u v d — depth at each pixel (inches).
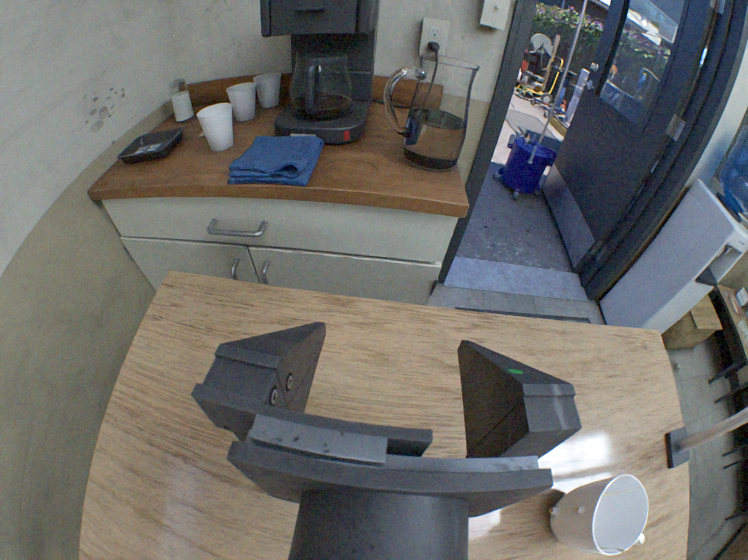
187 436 9.77
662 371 12.50
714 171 25.34
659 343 13.83
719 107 16.52
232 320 13.43
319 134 21.73
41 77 8.80
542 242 68.26
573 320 53.64
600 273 53.74
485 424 4.76
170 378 11.20
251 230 23.25
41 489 9.65
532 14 19.70
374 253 24.41
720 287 43.19
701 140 22.61
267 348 4.21
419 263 25.16
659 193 35.21
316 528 2.58
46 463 11.64
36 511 7.67
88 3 8.95
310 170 19.83
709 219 25.18
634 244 42.97
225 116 19.86
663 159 32.86
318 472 2.71
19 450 8.87
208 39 24.33
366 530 2.41
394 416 11.32
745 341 31.63
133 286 28.53
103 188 18.96
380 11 22.76
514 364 4.98
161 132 23.00
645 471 8.78
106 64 15.62
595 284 55.29
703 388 41.44
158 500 7.72
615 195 46.81
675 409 10.74
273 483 3.28
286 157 19.88
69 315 18.26
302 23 14.78
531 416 3.46
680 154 28.32
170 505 7.74
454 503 2.84
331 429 3.13
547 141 115.61
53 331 16.03
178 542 6.79
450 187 20.13
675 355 48.36
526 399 3.68
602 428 10.70
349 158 21.59
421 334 13.76
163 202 20.96
